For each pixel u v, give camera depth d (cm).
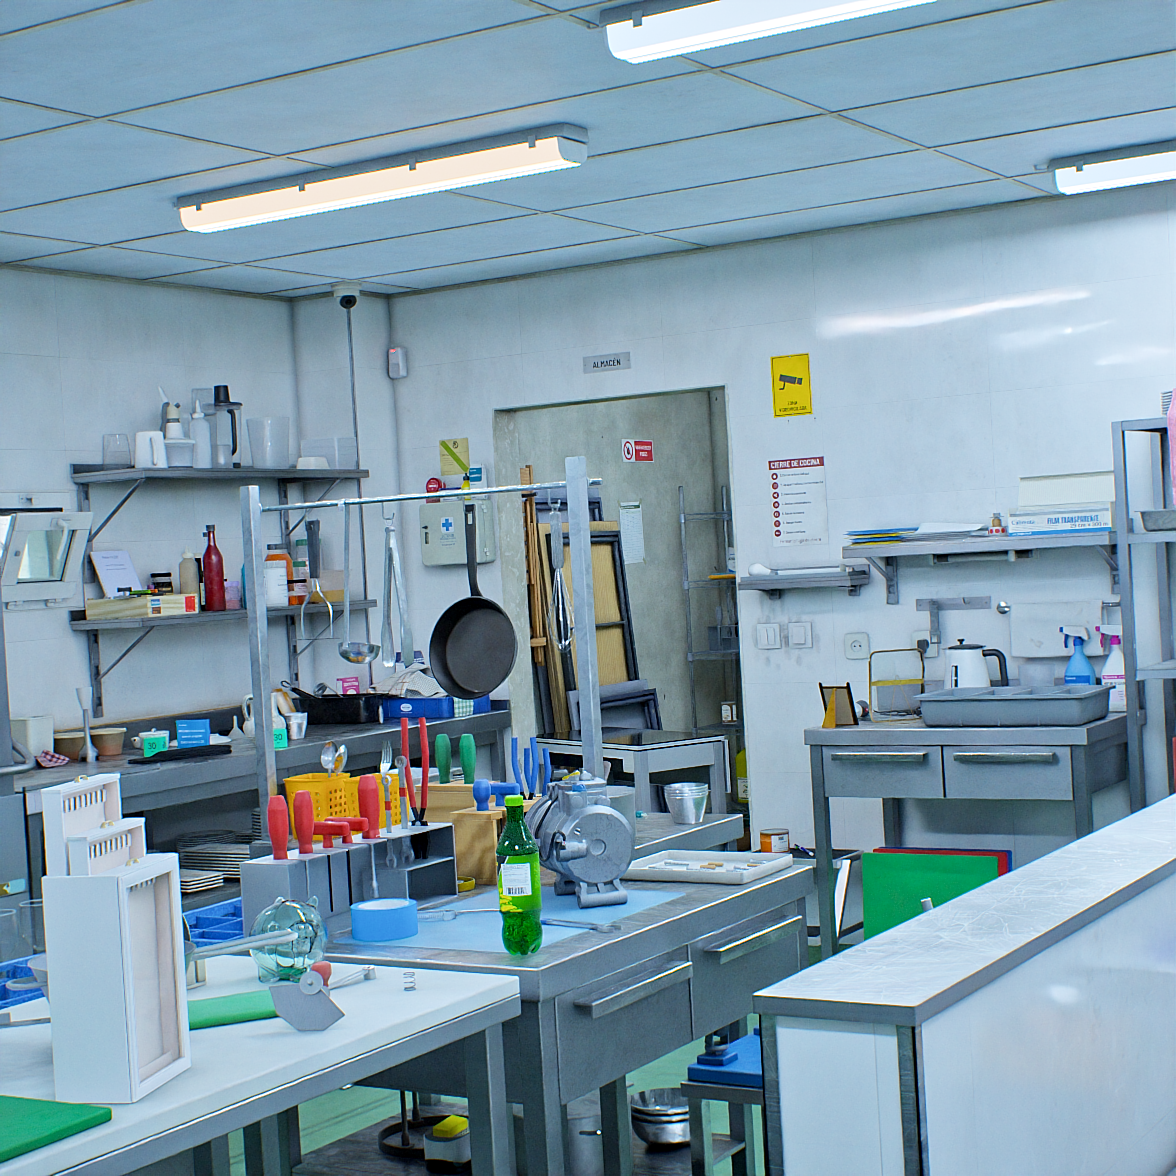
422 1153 433.9
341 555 763.2
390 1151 437.8
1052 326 639.4
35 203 550.9
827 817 626.5
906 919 635.2
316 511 768.6
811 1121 123.1
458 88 446.6
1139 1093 156.3
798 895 355.0
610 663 917.8
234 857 641.1
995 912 146.5
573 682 884.2
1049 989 139.8
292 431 767.8
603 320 726.5
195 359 723.6
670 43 383.5
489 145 498.5
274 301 761.8
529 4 381.3
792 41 422.3
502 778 751.9
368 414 763.5
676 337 711.1
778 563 694.3
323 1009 253.8
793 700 693.8
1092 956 148.0
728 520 1052.6
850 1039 121.4
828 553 684.2
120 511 689.0
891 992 122.7
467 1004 269.0
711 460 1054.5
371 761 686.0
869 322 672.3
